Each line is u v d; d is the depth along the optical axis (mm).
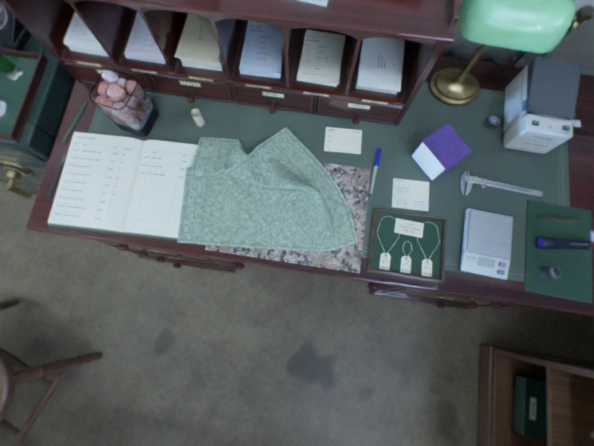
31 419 1361
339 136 1013
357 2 699
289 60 854
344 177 983
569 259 923
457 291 908
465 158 996
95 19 835
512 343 1596
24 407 1543
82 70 992
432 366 1575
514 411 1427
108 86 893
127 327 1621
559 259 923
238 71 942
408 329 1613
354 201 966
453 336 1605
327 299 1646
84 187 962
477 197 968
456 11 664
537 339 1600
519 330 1609
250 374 1571
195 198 950
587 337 1601
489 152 1000
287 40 764
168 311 1637
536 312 1628
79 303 1648
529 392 1384
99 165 977
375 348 1594
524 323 1617
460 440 1504
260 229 945
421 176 983
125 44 964
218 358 1587
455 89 1017
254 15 694
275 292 1655
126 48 942
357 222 952
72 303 1648
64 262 1694
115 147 989
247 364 1581
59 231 951
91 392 1556
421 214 942
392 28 684
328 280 1667
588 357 1580
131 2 708
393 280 916
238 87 949
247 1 701
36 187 1545
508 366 1473
